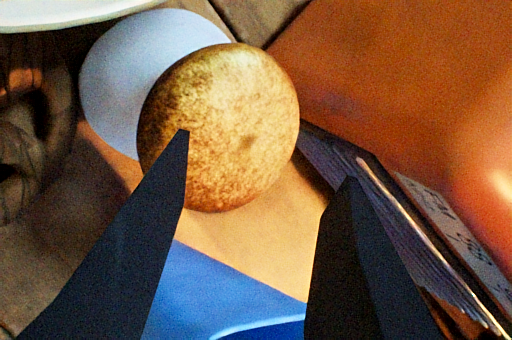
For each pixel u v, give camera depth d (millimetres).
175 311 321
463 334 499
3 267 368
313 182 428
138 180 386
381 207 370
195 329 305
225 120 300
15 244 368
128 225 118
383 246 132
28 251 371
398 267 129
